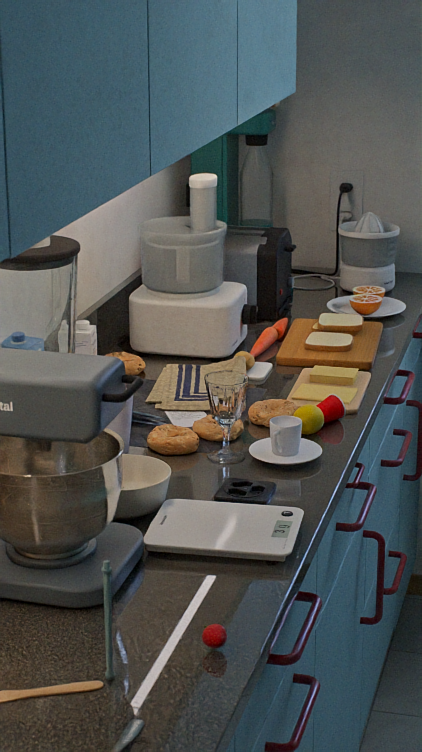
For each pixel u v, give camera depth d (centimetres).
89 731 160.8
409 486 356.9
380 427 291.5
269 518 211.8
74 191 182.4
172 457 241.7
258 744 190.8
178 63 223.7
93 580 189.4
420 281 355.6
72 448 204.7
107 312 302.3
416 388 355.2
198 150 344.7
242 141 365.8
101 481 188.5
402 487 341.2
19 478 184.7
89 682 170.0
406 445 304.8
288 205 367.8
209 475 233.9
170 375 279.0
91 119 186.5
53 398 184.2
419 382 361.3
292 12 304.8
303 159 363.1
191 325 291.1
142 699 167.3
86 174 186.3
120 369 191.3
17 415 186.4
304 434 252.0
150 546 204.8
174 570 200.2
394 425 315.3
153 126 213.4
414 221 360.5
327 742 253.0
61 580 189.4
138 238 326.2
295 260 371.9
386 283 342.5
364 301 320.9
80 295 290.9
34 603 190.8
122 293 311.4
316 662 233.8
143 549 203.3
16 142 162.5
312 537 210.5
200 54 235.9
